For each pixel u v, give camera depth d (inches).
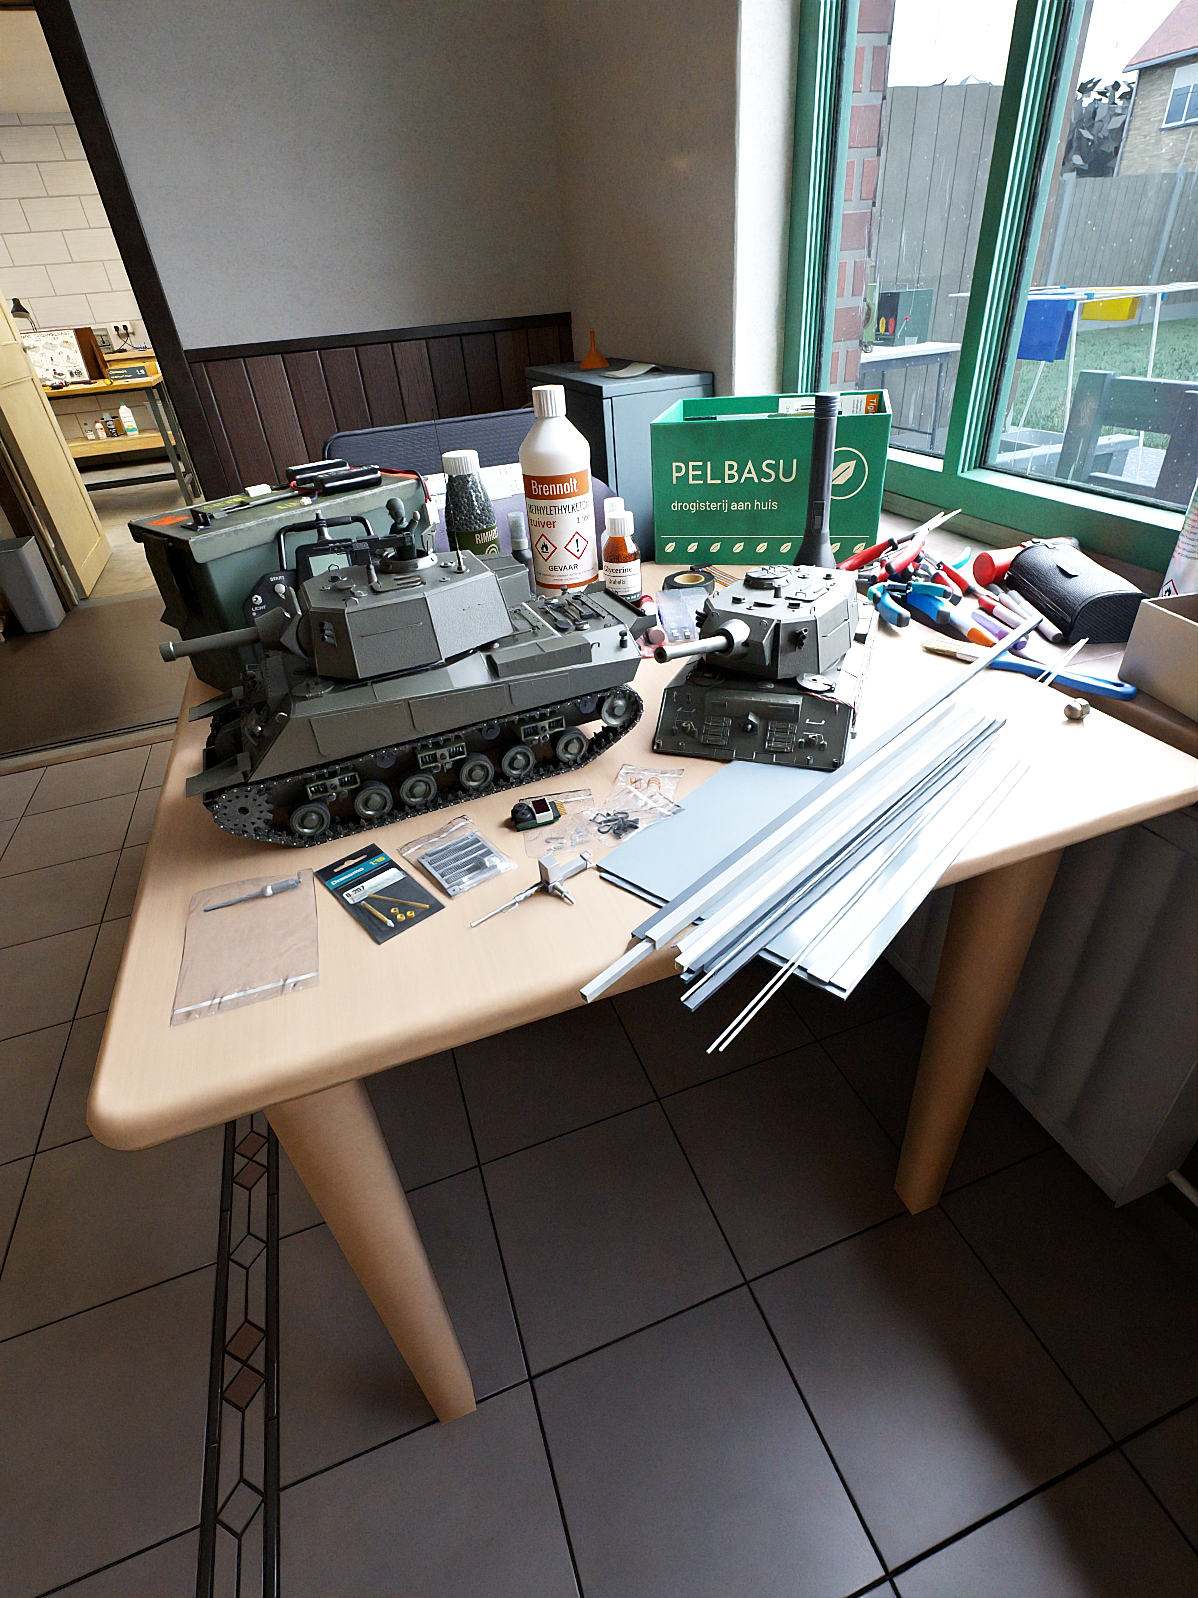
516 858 23.93
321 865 24.37
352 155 76.09
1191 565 30.73
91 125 68.75
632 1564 32.05
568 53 72.78
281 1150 48.98
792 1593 31.01
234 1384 38.49
